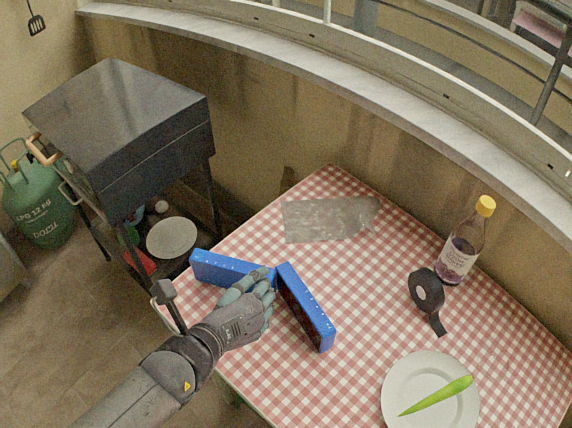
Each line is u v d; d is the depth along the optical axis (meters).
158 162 0.923
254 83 0.942
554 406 0.699
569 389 0.712
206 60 0.986
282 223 0.868
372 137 0.820
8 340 1.574
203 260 0.741
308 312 0.697
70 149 0.811
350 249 0.841
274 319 0.778
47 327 1.598
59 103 0.914
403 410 0.702
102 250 1.647
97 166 0.786
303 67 0.756
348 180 0.922
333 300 0.794
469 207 0.761
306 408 0.711
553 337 0.760
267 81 0.904
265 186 1.309
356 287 0.805
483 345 0.755
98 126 0.841
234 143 1.241
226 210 1.668
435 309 0.736
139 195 0.954
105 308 1.629
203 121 0.930
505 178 0.623
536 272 0.728
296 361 0.746
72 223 1.784
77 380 1.505
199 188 1.703
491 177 0.631
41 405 1.459
